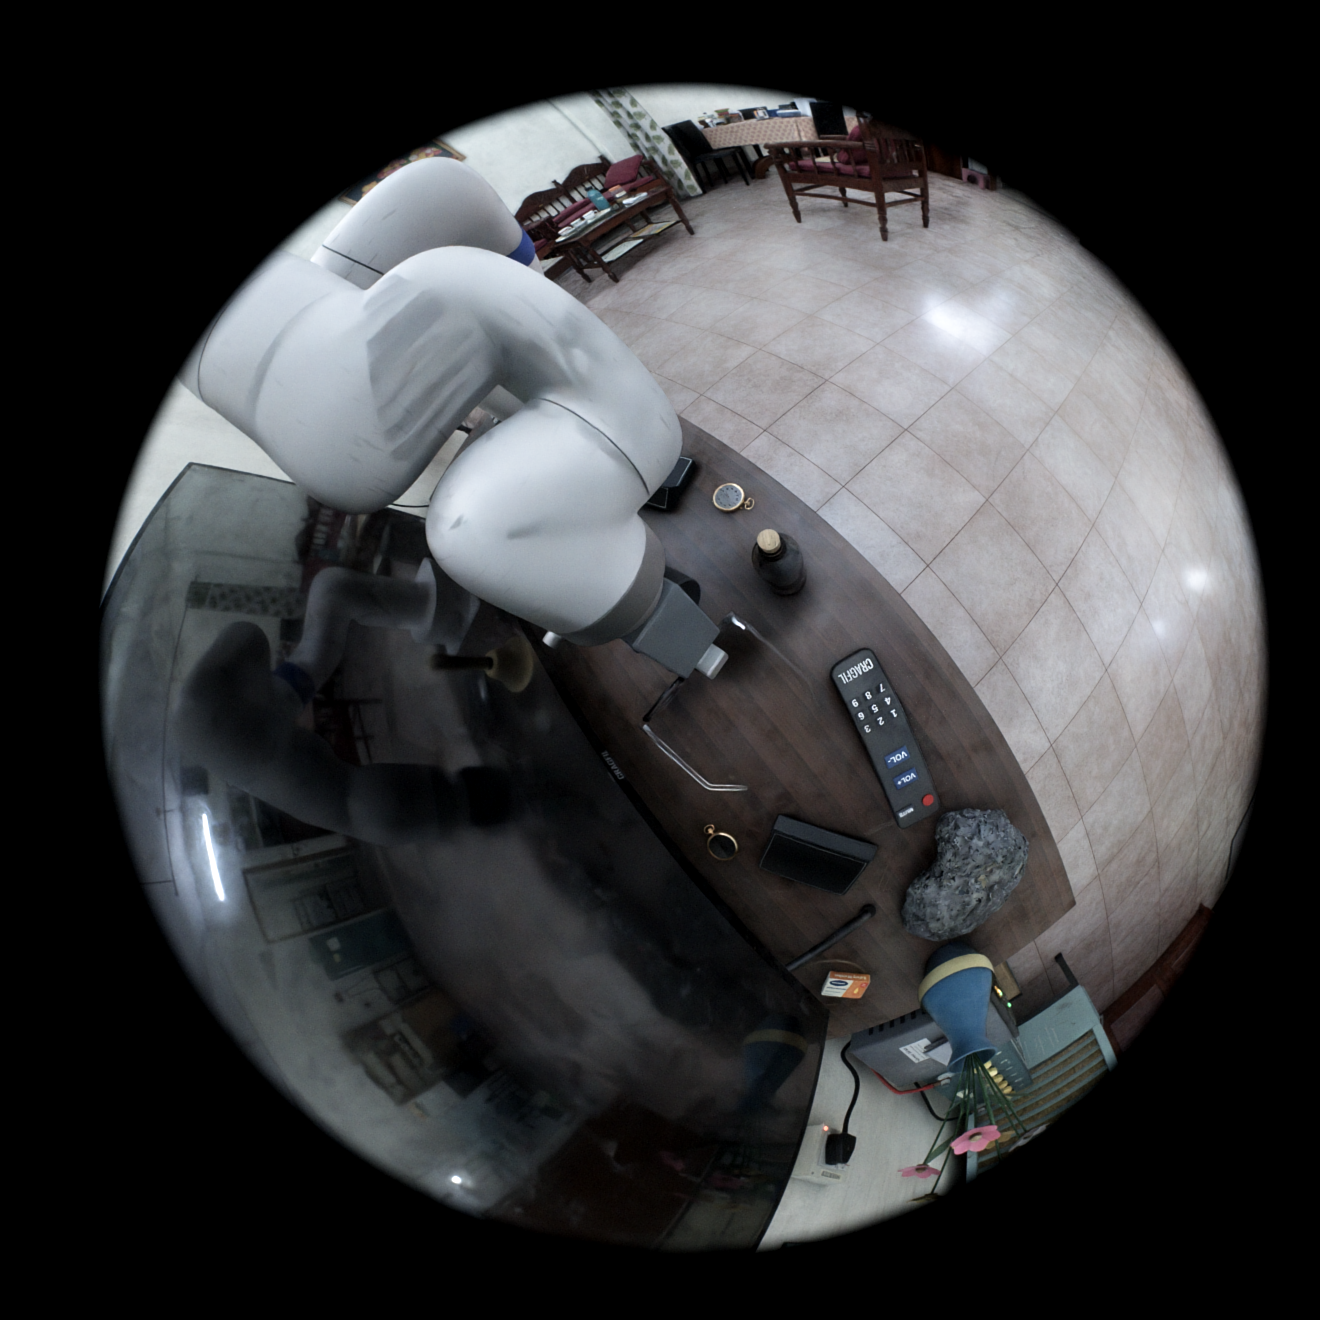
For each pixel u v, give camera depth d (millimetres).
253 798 58
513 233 76
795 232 691
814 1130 136
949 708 245
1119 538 368
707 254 903
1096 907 329
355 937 65
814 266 698
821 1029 184
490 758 204
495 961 109
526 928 136
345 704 133
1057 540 499
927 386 621
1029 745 557
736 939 234
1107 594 420
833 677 276
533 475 95
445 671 219
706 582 340
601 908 181
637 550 148
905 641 263
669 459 128
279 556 119
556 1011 106
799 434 805
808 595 300
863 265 604
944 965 184
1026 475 521
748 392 861
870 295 632
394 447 72
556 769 246
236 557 80
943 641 674
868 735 262
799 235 687
